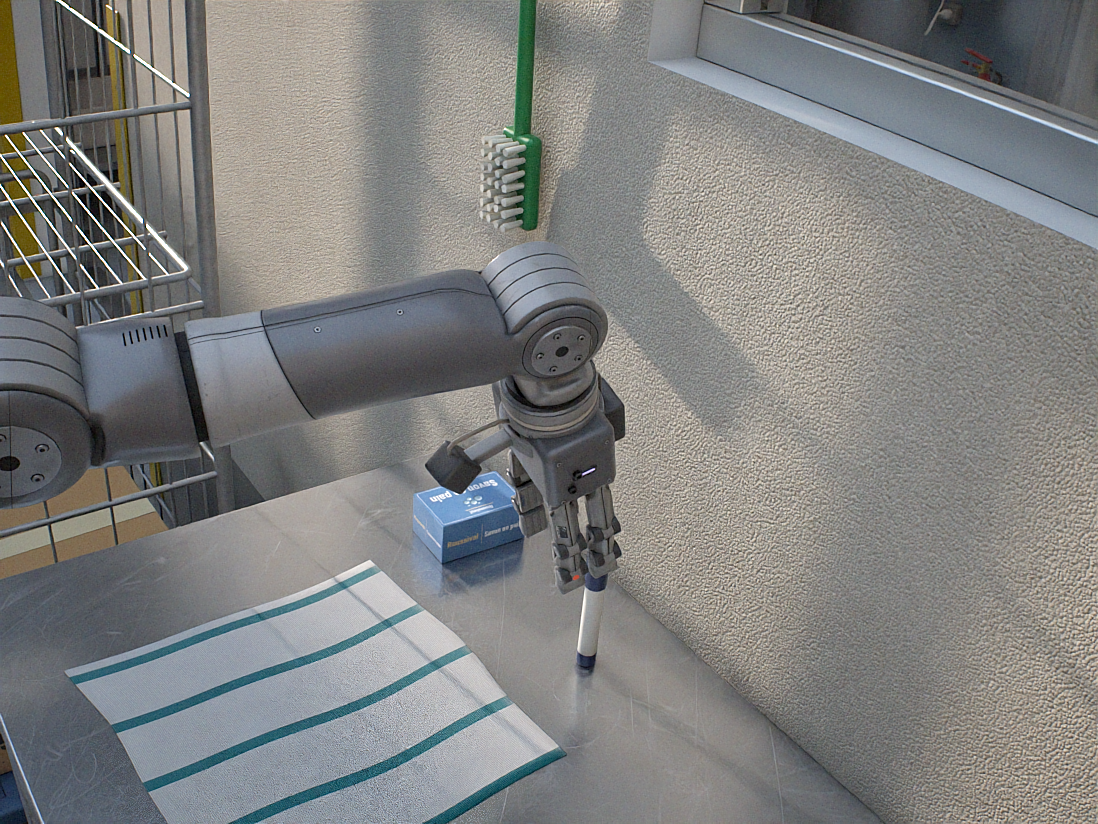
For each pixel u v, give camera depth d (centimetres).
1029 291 67.6
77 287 213.6
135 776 86.9
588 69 97.1
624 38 92.3
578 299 67.0
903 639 83.1
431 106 119.9
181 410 60.6
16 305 58.8
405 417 143.1
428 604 107.7
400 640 103.0
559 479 75.9
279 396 63.0
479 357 66.3
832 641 89.5
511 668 101.2
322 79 139.8
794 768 93.4
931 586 79.7
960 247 71.0
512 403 73.8
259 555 111.7
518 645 103.9
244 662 98.9
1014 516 72.4
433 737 93.4
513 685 99.4
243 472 204.0
